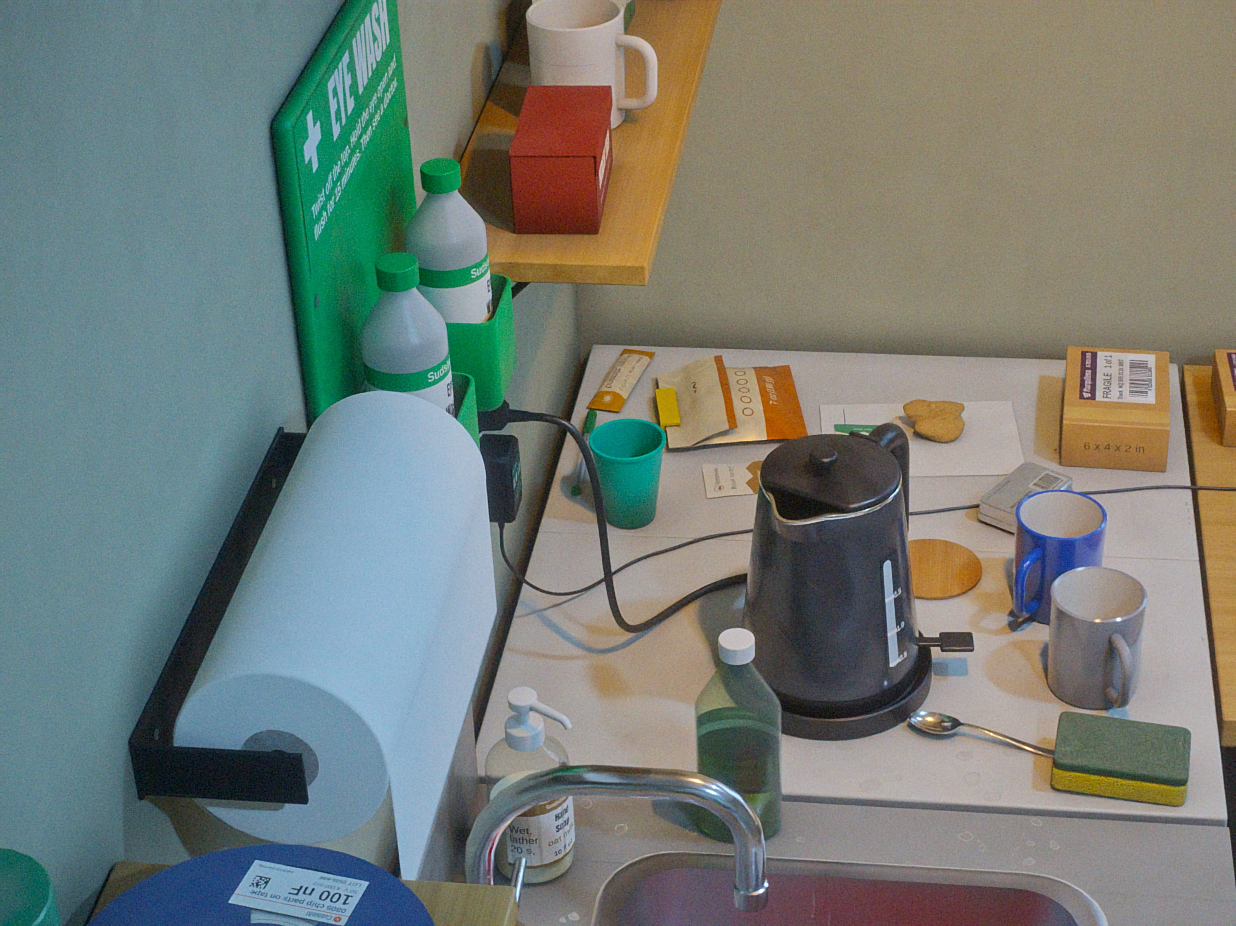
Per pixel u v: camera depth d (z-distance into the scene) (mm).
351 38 1603
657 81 2132
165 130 1276
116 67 1199
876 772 2041
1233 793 2163
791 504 2125
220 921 1147
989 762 2046
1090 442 2406
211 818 1403
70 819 1176
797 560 2015
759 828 1638
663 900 1958
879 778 2035
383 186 1708
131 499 1245
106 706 1220
